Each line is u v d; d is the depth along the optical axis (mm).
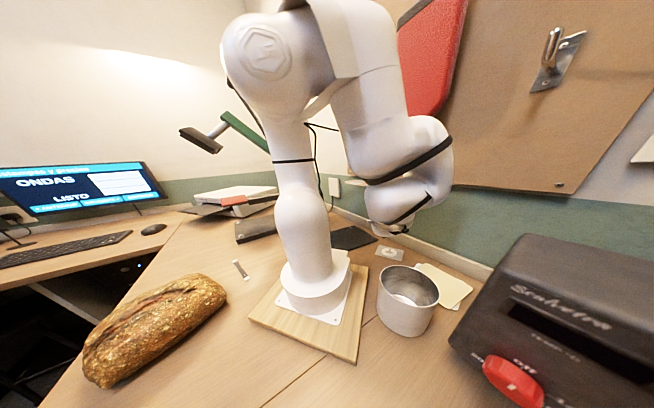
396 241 477
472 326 141
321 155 701
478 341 141
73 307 530
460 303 277
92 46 653
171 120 849
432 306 191
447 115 272
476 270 318
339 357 209
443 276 331
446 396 174
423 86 256
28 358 769
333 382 191
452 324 245
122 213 873
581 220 206
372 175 193
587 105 170
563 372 100
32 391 627
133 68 725
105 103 721
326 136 619
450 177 194
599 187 188
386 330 243
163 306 240
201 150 961
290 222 186
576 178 190
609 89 158
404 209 207
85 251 551
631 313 77
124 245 575
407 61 262
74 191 715
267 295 306
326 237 224
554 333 96
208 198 796
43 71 619
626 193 176
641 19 138
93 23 636
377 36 120
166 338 221
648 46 139
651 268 102
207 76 858
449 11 205
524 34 186
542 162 207
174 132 872
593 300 84
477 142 252
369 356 213
